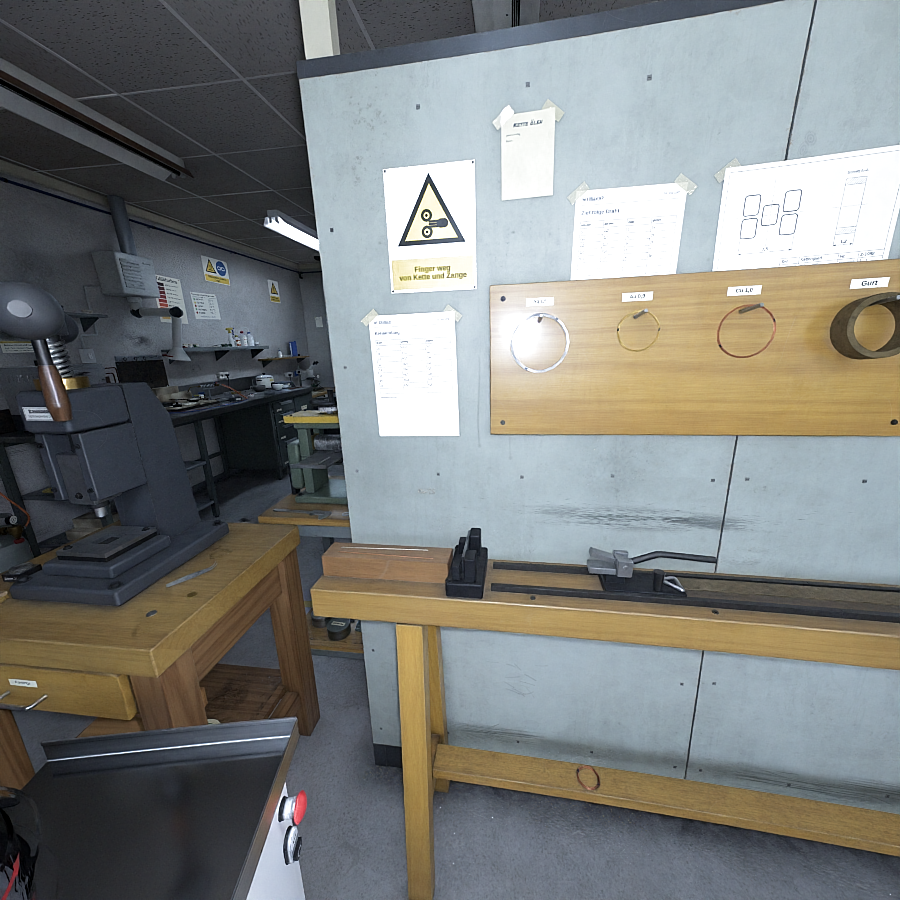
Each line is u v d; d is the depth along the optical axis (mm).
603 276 834
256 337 4791
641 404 875
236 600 1025
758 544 932
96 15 1423
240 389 4509
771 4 690
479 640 1128
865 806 1071
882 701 987
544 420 918
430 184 838
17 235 2543
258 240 4351
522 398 912
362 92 816
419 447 1001
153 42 1543
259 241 4393
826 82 704
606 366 865
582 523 987
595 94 757
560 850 1100
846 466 859
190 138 2223
